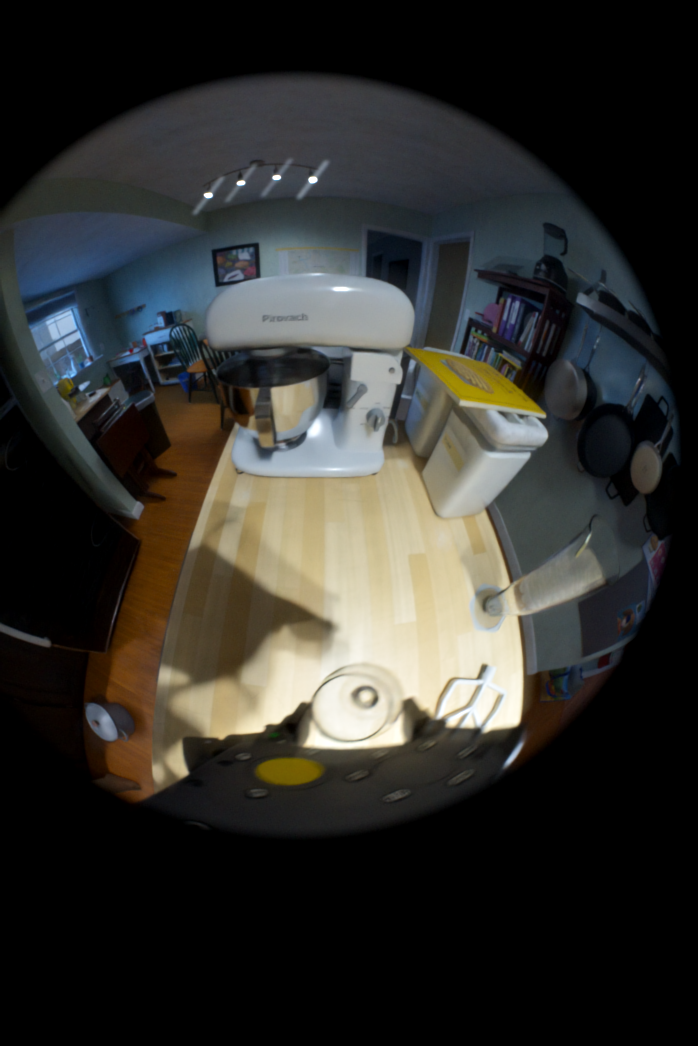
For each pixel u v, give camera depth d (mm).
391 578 305
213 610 277
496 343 966
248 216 1505
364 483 450
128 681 551
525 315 605
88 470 984
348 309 262
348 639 243
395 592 287
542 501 768
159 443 1814
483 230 697
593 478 392
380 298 247
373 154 425
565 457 605
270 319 278
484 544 315
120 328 2464
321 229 1625
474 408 254
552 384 566
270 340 305
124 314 2291
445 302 1754
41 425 718
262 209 1442
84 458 907
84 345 1940
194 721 134
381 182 807
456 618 233
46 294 971
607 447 258
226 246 1789
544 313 451
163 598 987
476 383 263
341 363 587
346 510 407
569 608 326
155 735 93
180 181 620
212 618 267
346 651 229
